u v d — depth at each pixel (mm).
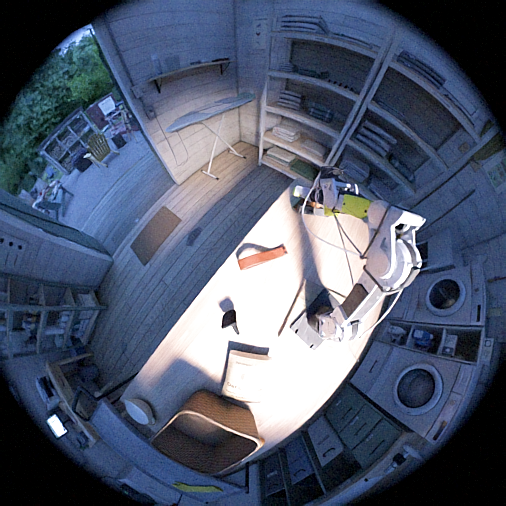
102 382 735
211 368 330
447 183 425
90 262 989
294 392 297
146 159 1979
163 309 1187
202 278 1298
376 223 150
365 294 174
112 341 999
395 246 124
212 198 1596
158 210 1559
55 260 550
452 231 577
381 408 389
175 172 1485
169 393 282
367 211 173
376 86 291
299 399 285
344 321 211
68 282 743
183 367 325
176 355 338
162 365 320
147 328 1107
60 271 625
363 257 178
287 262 441
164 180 1736
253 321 384
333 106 812
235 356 321
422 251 1120
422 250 1113
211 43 415
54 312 557
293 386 306
